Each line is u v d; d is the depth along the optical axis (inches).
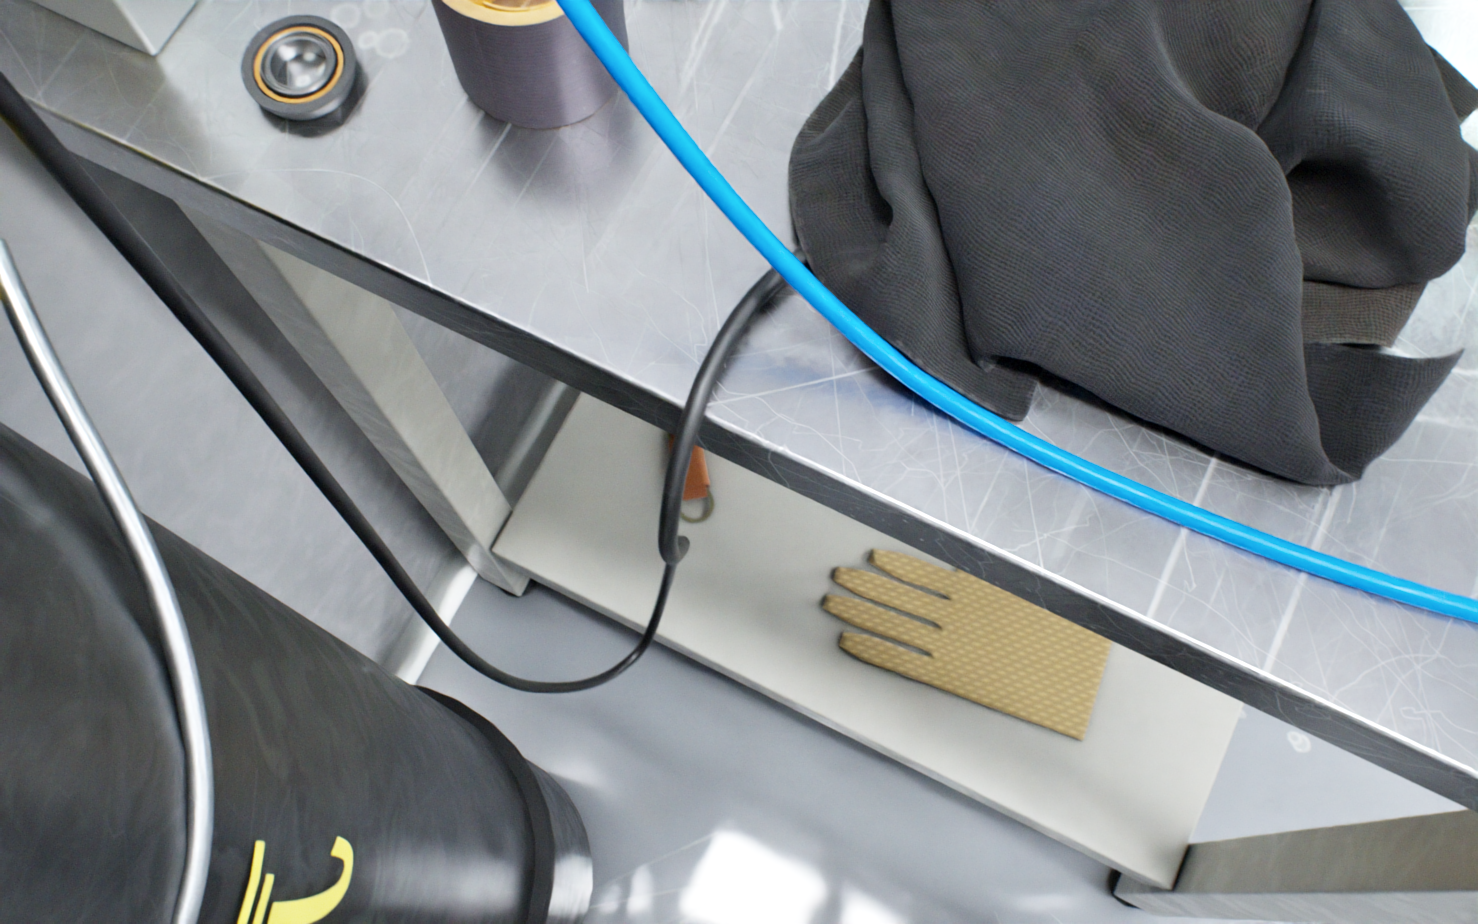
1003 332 14.11
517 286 15.24
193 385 27.66
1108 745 38.63
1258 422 13.87
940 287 14.45
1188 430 14.11
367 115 15.96
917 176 14.63
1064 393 14.72
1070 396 14.71
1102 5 14.50
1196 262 14.24
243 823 13.67
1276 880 30.49
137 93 16.12
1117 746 38.61
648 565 40.52
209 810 12.35
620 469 41.47
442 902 22.99
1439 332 14.85
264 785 14.30
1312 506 14.27
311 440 33.78
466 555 43.68
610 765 46.46
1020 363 14.76
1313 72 14.36
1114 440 14.54
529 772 33.68
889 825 45.67
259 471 31.96
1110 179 14.36
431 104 15.99
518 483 49.59
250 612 16.24
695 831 45.73
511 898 29.73
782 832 45.66
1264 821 45.47
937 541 14.72
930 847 45.42
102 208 11.39
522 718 47.01
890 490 14.42
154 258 12.23
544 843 33.06
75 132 16.29
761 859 45.41
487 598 48.35
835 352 14.92
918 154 14.66
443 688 47.39
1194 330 14.07
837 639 39.72
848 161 15.11
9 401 22.64
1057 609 14.88
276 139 15.89
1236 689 14.43
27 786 9.55
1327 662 13.76
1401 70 14.61
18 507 10.57
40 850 9.73
